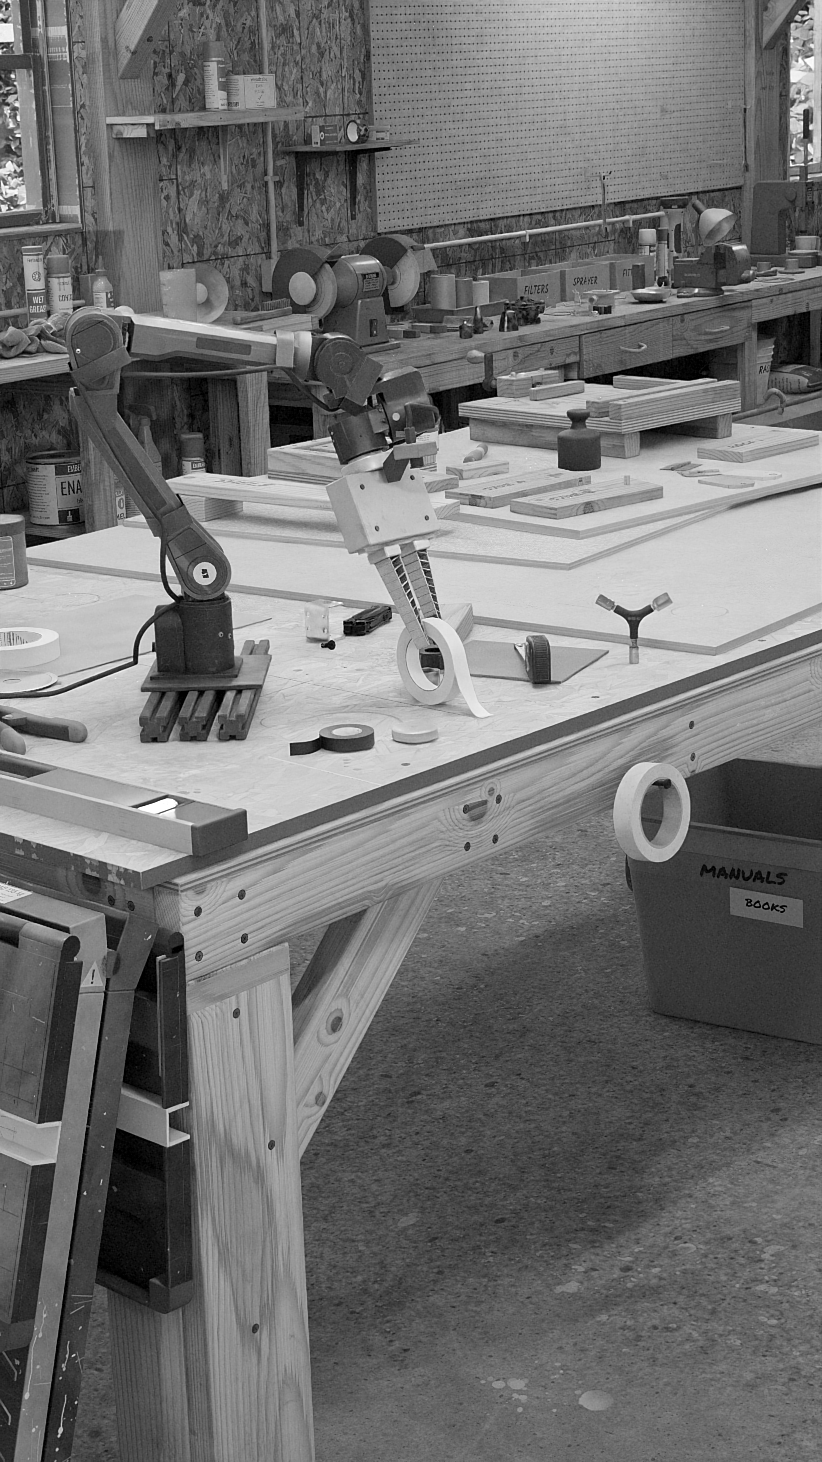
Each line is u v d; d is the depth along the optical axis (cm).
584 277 883.9
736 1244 351.8
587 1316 333.4
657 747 281.3
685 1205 364.1
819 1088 402.8
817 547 348.8
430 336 787.2
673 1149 382.6
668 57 940.3
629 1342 326.4
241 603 332.2
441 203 838.2
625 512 365.9
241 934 233.9
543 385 442.1
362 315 745.4
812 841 405.5
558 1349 325.3
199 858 229.6
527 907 492.1
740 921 419.4
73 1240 225.3
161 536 271.4
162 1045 228.0
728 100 980.0
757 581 328.5
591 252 920.8
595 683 284.1
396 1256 351.9
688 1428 305.7
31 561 362.3
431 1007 442.7
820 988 415.3
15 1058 219.7
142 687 274.9
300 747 258.9
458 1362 323.0
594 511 367.0
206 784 250.3
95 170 707.7
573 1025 432.2
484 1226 359.9
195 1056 231.7
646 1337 327.5
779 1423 306.1
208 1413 241.9
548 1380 317.8
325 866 241.4
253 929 235.0
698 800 452.8
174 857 227.9
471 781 256.6
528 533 360.6
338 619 320.8
